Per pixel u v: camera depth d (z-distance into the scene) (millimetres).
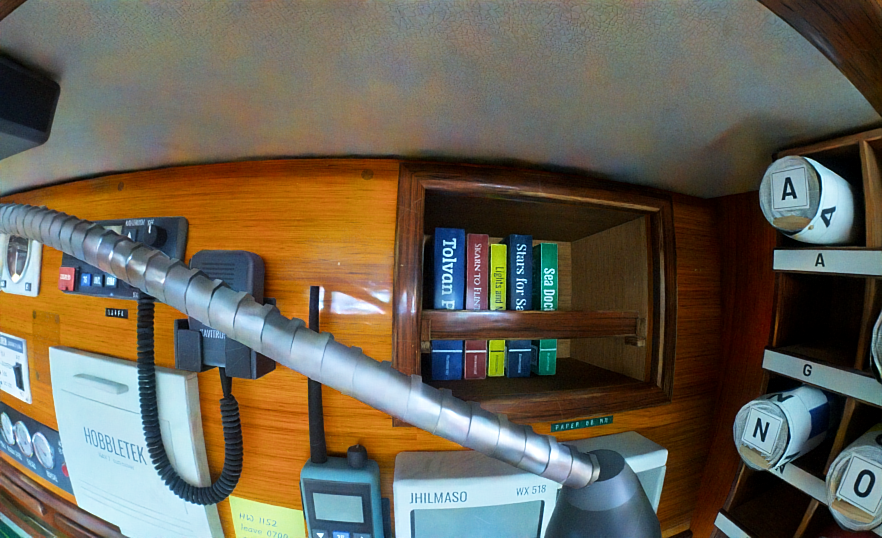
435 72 140
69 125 117
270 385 244
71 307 213
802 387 129
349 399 252
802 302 162
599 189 278
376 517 213
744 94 112
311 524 201
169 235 226
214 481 228
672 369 277
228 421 220
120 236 66
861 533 61
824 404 115
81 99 98
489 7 92
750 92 108
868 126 86
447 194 273
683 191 317
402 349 247
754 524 142
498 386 310
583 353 434
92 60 74
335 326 255
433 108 181
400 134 224
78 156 170
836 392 105
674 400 291
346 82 146
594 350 405
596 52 112
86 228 61
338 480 209
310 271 255
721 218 310
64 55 61
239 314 69
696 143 184
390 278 263
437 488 202
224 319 68
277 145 234
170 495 192
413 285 251
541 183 271
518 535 206
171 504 191
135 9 60
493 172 266
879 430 67
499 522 205
